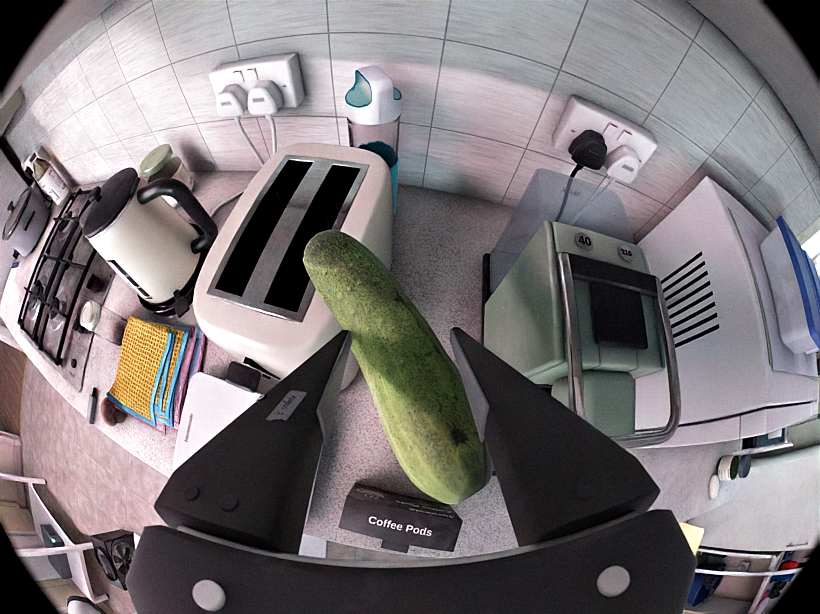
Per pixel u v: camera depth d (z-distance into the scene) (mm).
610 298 218
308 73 333
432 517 282
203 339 403
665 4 115
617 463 55
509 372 105
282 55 293
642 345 206
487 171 477
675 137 289
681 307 338
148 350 363
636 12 151
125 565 596
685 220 333
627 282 223
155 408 337
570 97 306
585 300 226
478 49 278
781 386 158
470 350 125
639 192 417
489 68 302
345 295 154
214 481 51
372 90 269
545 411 80
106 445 979
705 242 290
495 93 336
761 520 440
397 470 369
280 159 303
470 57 292
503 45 265
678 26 133
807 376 167
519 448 67
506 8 214
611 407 205
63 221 436
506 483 67
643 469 52
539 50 258
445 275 478
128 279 316
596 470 55
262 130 438
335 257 161
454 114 384
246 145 471
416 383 129
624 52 212
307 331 235
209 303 235
